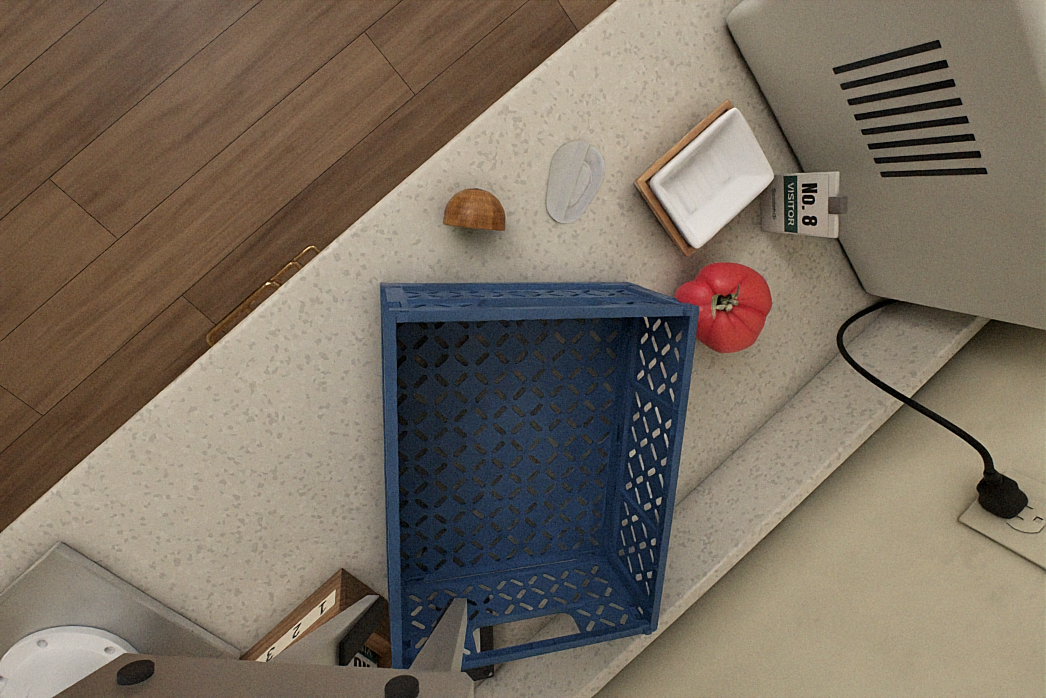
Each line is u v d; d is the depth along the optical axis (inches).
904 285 22.08
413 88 50.08
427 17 48.93
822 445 22.34
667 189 20.04
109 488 18.05
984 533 17.53
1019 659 14.71
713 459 24.98
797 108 19.82
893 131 17.15
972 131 15.04
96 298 47.10
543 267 20.40
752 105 21.15
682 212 20.45
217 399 18.33
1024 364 20.96
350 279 18.58
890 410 21.89
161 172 46.17
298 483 19.83
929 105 15.51
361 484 20.51
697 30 19.80
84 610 18.33
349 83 48.51
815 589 19.84
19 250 44.66
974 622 16.09
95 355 48.15
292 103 47.65
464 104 51.66
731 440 25.00
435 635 5.86
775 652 19.11
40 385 47.50
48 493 17.64
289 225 50.02
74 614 18.27
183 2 43.67
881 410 21.79
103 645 18.42
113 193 45.56
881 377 22.93
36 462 48.90
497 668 24.52
